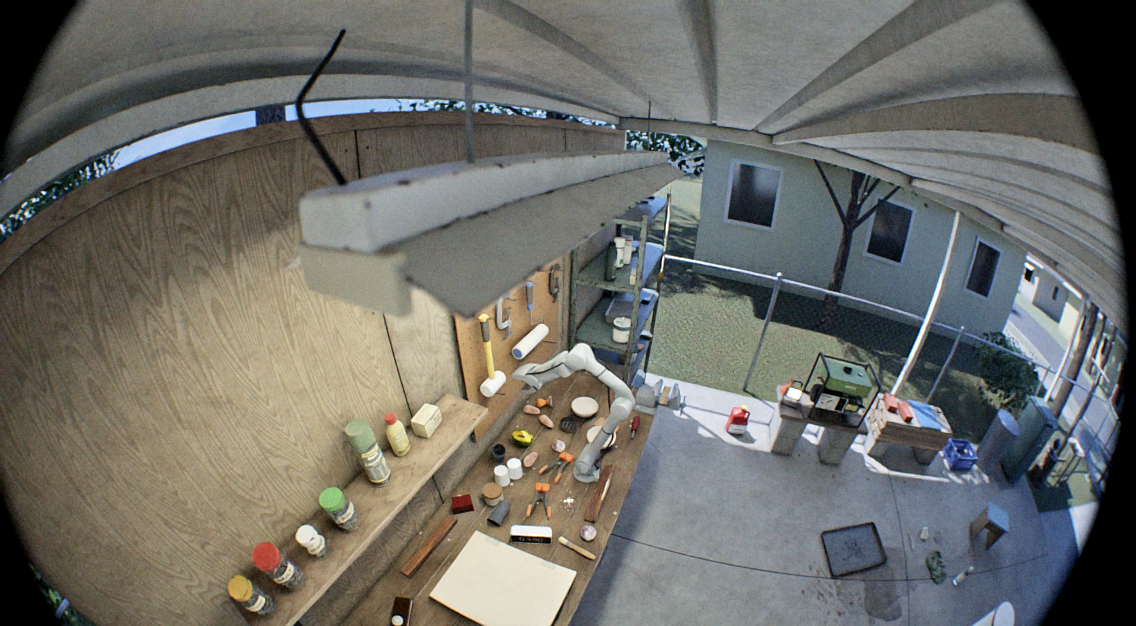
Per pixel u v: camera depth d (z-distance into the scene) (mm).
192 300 399
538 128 1333
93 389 210
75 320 174
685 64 715
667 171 948
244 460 521
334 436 759
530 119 1253
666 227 2588
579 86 1202
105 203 198
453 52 667
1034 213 384
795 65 500
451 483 1310
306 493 680
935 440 1821
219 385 467
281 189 519
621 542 1921
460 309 185
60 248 127
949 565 994
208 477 435
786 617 1275
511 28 529
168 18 107
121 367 269
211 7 148
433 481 1193
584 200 404
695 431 2750
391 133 723
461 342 1162
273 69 463
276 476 599
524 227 287
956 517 1307
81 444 168
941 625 623
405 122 744
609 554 1851
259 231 501
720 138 2178
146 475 299
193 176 345
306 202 201
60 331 143
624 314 2462
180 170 318
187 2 108
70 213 132
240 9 191
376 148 699
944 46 136
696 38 582
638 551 1856
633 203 484
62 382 144
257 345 542
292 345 622
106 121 152
